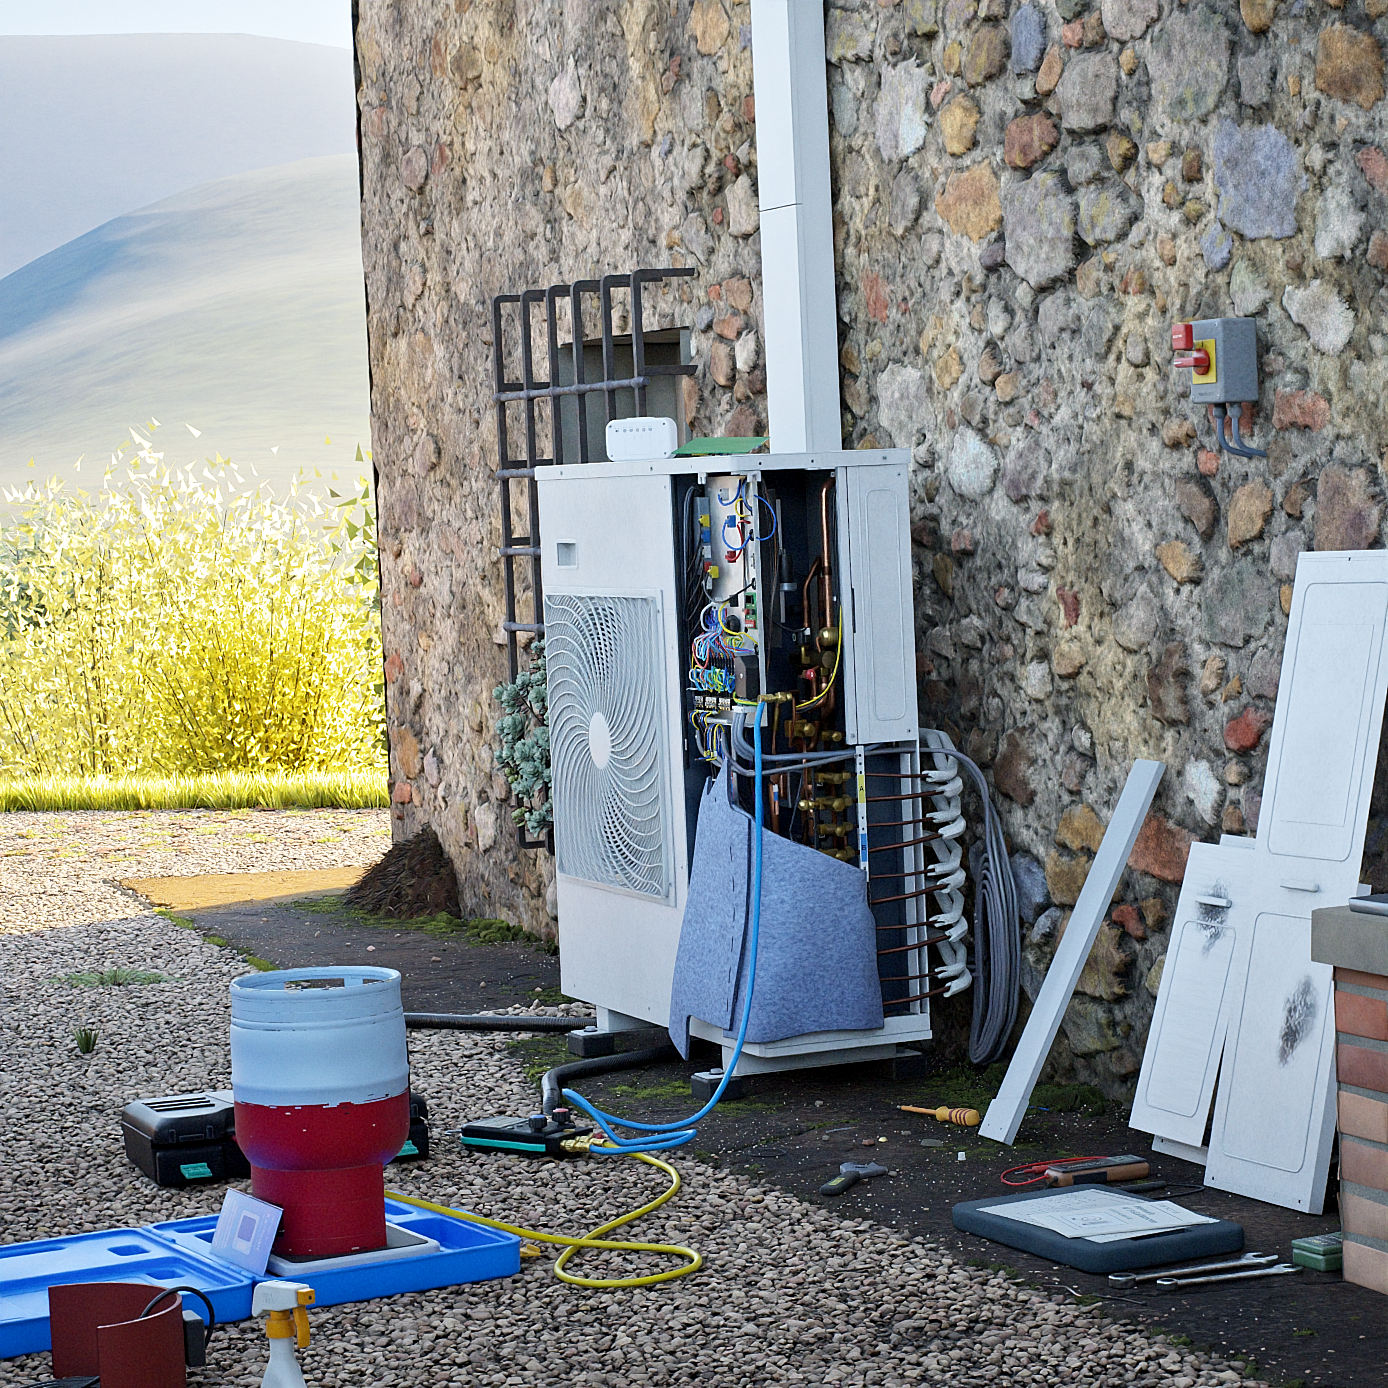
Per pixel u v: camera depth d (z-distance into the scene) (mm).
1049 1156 5652
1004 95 6245
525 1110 6283
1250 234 5512
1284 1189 5182
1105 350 5948
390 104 9238
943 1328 4590
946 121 6389
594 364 8277
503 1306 4819
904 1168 5615
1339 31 5253
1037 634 6228
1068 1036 6209
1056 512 6150
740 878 6235
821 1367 4407
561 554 6918
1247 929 5385
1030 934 6343
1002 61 6233
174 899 9851
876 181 6706
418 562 9280
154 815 12550
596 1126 6135
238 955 8654
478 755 8910
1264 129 5476
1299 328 5417
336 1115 4855
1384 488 5242
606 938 6811
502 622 8699
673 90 7544
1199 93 5619
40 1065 7044
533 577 8118
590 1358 4484
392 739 9556
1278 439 5497
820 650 6236
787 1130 5994
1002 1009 6335
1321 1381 4225
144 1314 4403
